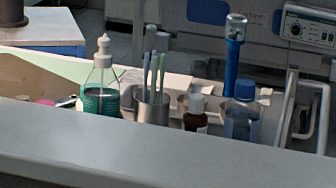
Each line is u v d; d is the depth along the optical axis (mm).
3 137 1053
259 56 3528
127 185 979
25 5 5023
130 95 1492
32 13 2353
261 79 3948
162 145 1075
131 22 5432
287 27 3341
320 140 1328
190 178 988
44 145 1041
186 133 1121
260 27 3490
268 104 1571
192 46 3594
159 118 1271
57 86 1548
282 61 3508
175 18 3577
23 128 1087
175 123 1374
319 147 1301
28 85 1537
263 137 1414
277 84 3938
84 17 5759
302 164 1056
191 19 3557
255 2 3464
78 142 1060
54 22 2282
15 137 1057
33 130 1084
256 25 3491
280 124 1333
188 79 1602
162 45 3641
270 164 1047
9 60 1661
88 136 1081
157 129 1125
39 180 1010
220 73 3995
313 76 4932
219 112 1484
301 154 1087
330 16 3287
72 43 2140
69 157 1014
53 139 1062
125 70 1689
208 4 3518
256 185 985
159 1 3575
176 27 3588
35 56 1723
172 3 3561
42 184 1045
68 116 1142
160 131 1120
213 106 1484
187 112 1400
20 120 1112
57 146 1042
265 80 3945
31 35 2143
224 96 1571
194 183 976
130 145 1066
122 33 5454
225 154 1065
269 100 1593
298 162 1061
